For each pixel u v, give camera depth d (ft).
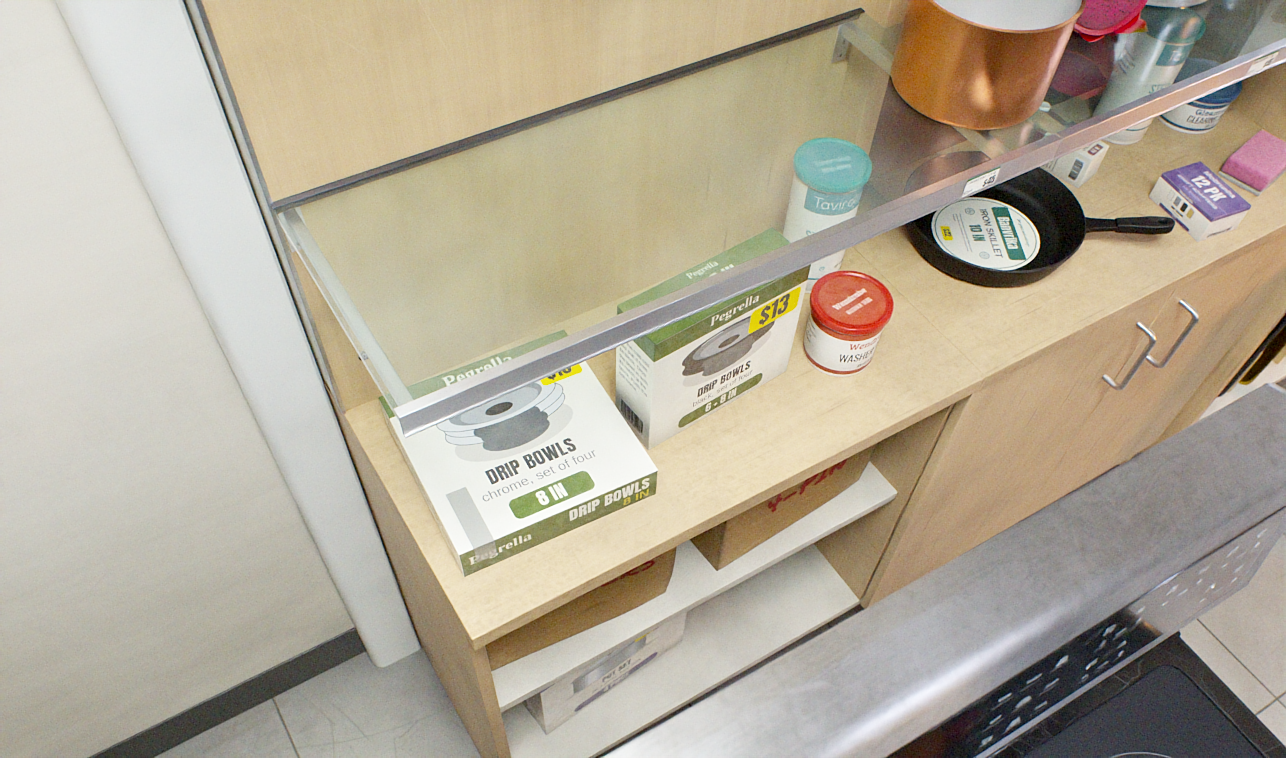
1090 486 2.222
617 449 3.712
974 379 4.203
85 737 5.239
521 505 3.556
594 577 3.598
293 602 5.355
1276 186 5.012
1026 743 2.852
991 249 4.633
